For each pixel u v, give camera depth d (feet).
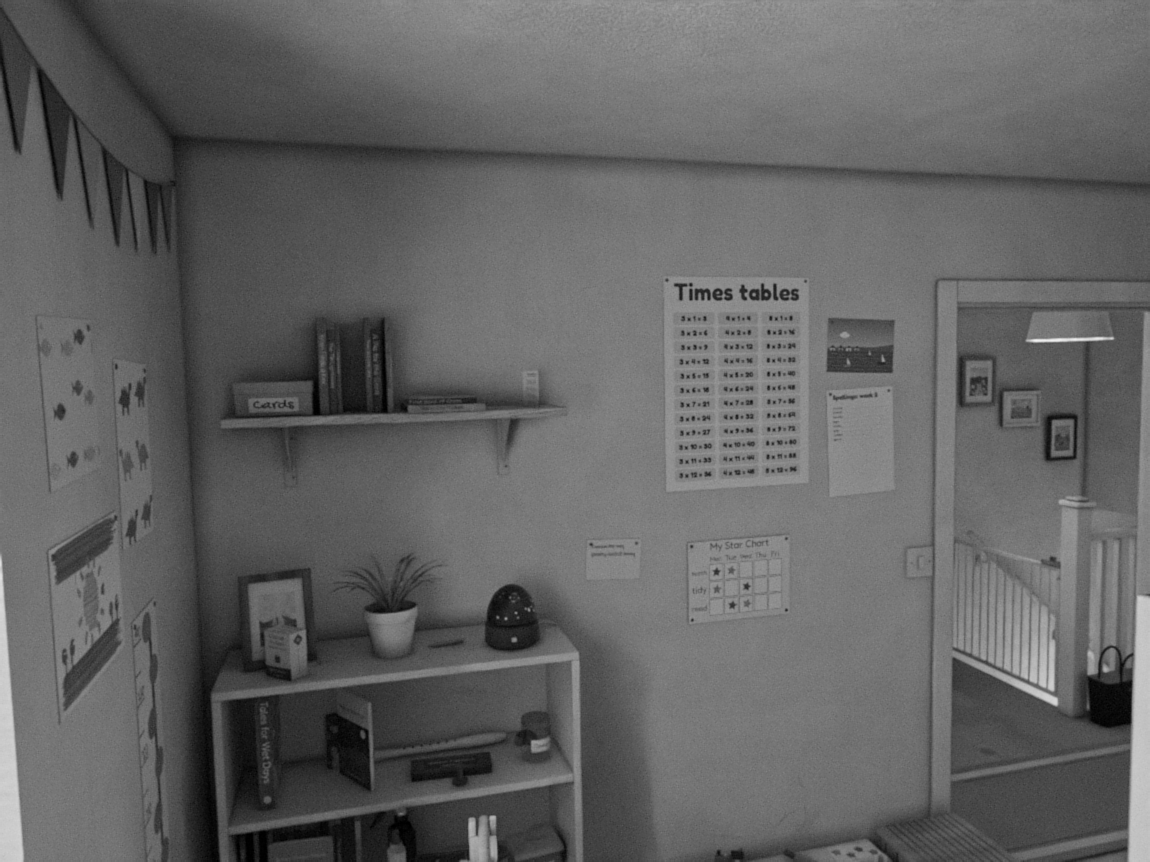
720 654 7.451
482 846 4.043
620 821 7.305
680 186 7.048
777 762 7.682
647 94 5.248
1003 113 5.812
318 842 5.857
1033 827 10.678
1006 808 11.139
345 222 6.356
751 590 7.473
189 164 6.044
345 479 6.487
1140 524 9.018
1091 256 8.229
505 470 6.804
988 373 16.816
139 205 4.850
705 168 7.096
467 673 6.773
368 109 5.437
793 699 7.681
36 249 3.248
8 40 3.010
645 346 7.064
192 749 5.794
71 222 3.679
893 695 7.968
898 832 7.792
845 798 7.905
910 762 8.074
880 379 7.692
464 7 3.927
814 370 7.505
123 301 4.483
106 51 4.352
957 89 5.273
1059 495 17.590
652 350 7.083
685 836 7.484
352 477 6.500
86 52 4.003
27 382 3.102
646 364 7.077
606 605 7.132
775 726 7.651
